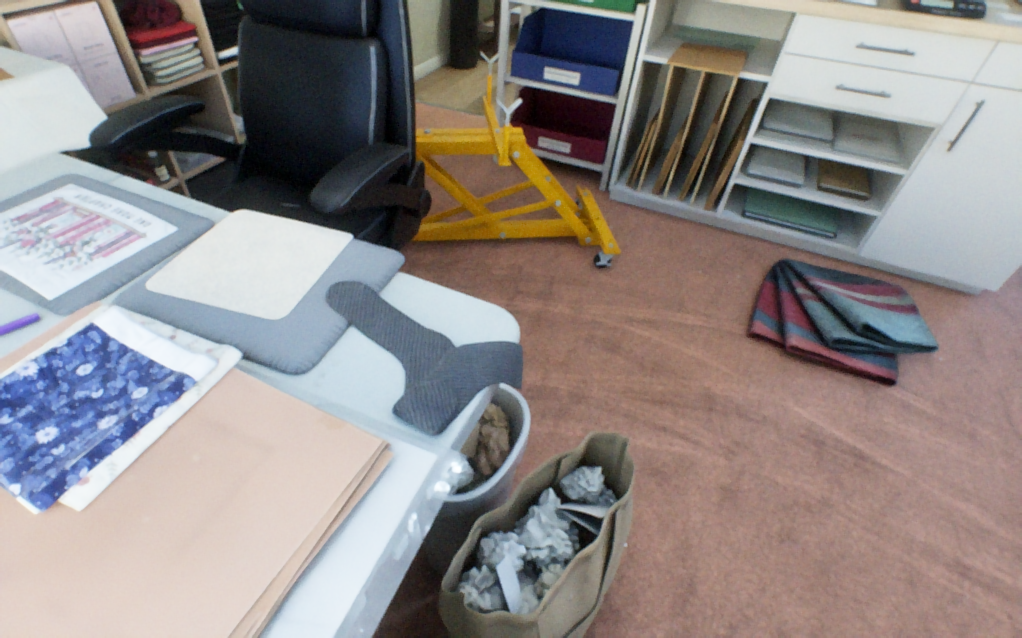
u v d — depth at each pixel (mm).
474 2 3531
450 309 801
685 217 2412
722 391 1665
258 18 1225
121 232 904
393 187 1187
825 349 1732
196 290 794
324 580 497
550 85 2387
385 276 839
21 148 1085
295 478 554
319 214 1321
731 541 1309
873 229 2044
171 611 457
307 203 1359
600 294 1996
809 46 1770
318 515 525
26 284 799
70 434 572
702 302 1982
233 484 546
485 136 1873
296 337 731
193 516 520
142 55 1677
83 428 578
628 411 1594
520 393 1631
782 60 1827
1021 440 1567
